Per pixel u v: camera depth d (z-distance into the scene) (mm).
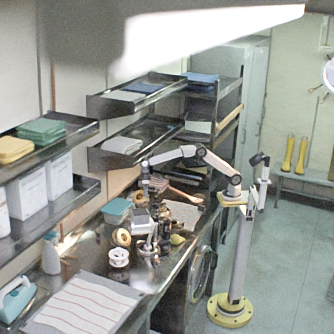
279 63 4545
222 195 2771
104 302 1947
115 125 2679
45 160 1588
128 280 2122
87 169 2470
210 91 3005
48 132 1705
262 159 2178
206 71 3622
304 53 4398
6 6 1618
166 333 2821
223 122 3038
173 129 2885
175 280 2619
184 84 2813
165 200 2923
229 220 4149
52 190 1875
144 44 339
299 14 1252
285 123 4749
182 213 2770
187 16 407
